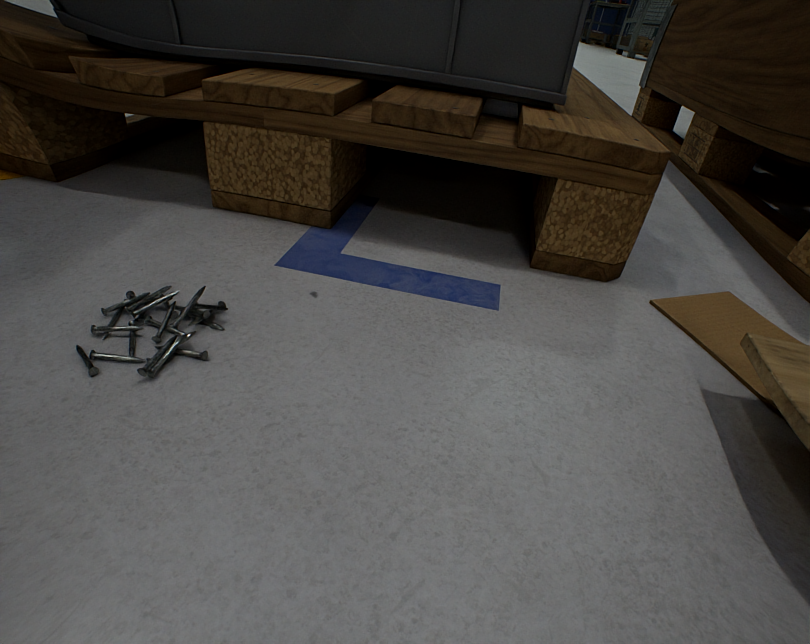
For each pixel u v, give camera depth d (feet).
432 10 1.490
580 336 1.317
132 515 0.735
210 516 0.758
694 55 3.220
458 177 2.351
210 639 0.606
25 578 0.650
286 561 0.715
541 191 1.755
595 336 1.325
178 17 1.641
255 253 1.483
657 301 1.513
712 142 2.720
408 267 1.526
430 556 0.751
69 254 1.359
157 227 1.554
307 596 0.676
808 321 1.574
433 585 0.713
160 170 1.992
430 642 0.642
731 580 0.762
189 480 0.807
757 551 0.813
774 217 2.341
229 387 1.000
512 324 1.326
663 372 1.225
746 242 2.160
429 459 0.907
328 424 0.948
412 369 1.116
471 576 0.731
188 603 0.639
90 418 0.881
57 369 0.973
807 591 0.776
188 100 1.490
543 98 1.582
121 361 1.021
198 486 0.800
